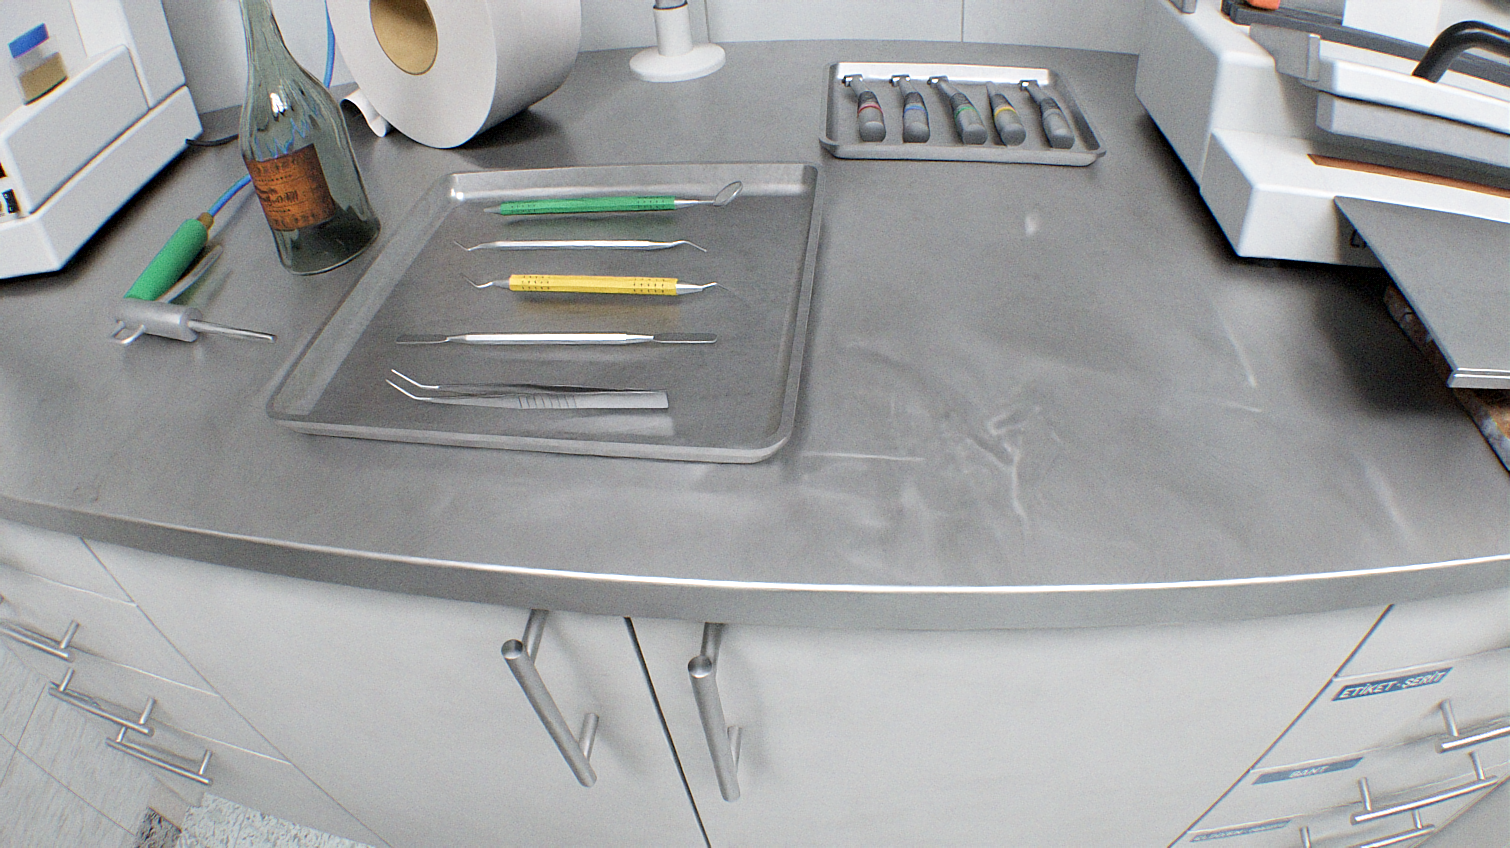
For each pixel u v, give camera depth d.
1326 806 0.595
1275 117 0.462
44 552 0.529
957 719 0.476
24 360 0.514
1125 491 0.347
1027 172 0.558
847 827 0.625
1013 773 0.529
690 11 0.785
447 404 0.424
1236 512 0.330
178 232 0.569
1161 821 0.599
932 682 0.447
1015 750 0.503
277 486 0.390
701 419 0.401
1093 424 0.378
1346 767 0.529
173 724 0.763
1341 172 0.430
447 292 0.501
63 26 0.606
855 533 0.346
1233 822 0.609
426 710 0.562
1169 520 0.332
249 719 0.672
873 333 0.440
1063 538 0.332
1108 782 0.538
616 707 0.508
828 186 0.557
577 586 0.345
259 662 0.565
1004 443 0.375
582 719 0.528
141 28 0.656
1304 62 0.399
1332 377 0.384
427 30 0.657
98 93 0.614
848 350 0.431
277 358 0.471
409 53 0.641
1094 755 0.505
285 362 0.467
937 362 0.419
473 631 0.466
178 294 0.528
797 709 0.482
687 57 0.733
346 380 0.447
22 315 0.571
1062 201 0.527
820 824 0.624
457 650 0.486
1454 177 0.430
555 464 0.388
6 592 0.629
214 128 0.828
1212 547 0.318
